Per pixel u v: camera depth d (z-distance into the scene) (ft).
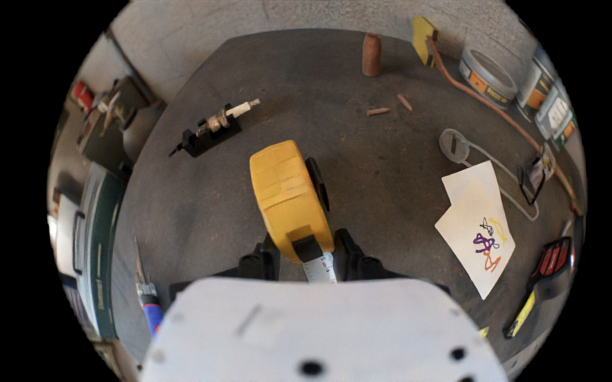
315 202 0.365
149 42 0.984
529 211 0.475
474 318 0.402
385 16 0.811
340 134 0.662
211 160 0.686
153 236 0.611
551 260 0.265
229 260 0.559
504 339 0.308
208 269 0.554
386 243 0.534
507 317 0.352
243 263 0.308
